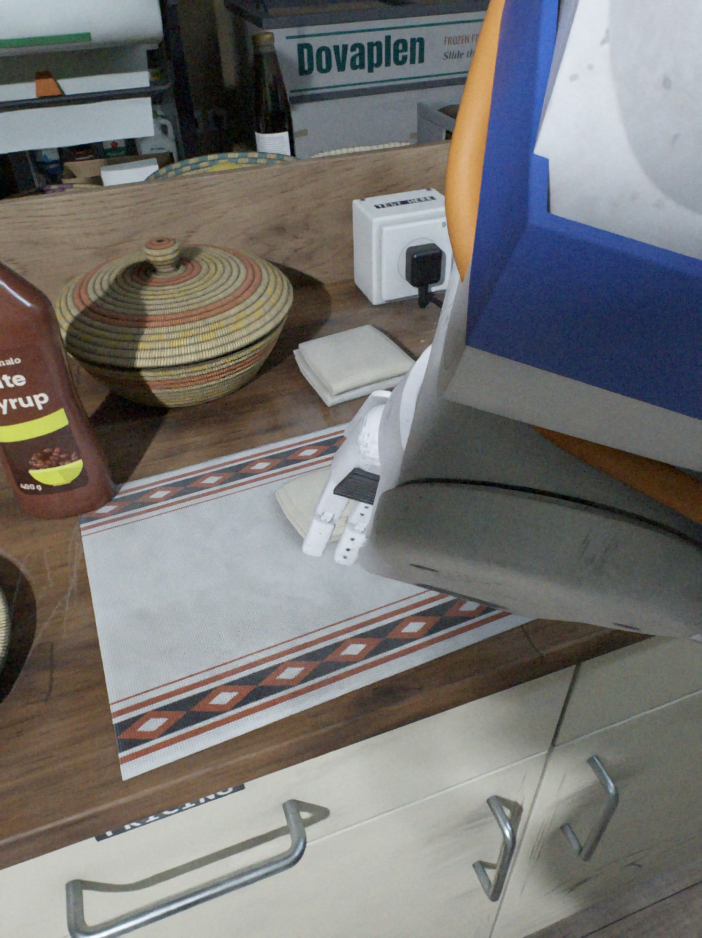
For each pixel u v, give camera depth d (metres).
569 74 0.066
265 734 0.390
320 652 0.430
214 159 1.040
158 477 0.563
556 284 0.071
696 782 0.770
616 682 0.528
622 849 0.836
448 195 0.120
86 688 0.416
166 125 2.587
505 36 0.101
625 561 0.130
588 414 0.092
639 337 0.075
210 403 0.643
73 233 0.733
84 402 0.650
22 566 0.493
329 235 0.833
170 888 0.481
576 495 0.136
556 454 0.139
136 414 0.633
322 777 0.458
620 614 0.150
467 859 0.661
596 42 0.066
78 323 0.586
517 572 0.134
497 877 0.608
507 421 0.144
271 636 0.441
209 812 0.435
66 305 0.613
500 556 0.134
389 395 0.267
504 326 0.080
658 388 0.082
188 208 0.758
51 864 0.408
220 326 0.580
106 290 0.608
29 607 0.465
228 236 0.792
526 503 0.134
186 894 0.419
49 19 0.692
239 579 0.478
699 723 0.652
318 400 0.642
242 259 0.661
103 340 0.569
